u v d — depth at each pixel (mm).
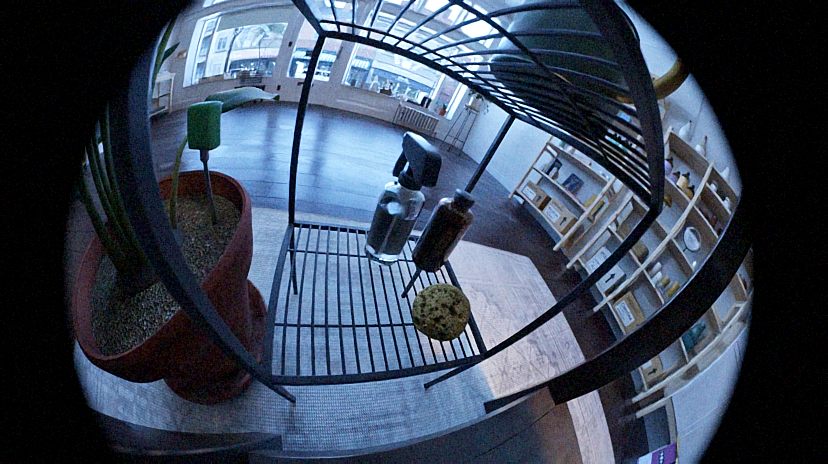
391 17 1477
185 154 588
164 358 76
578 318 958
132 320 69
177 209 170
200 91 1253
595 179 1328
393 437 322
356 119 2214
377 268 605
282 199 650
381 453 155
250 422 232
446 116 3261
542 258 1275
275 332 368
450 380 452
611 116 52
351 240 640
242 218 172
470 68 2454
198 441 56
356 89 2414
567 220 1466
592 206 1203
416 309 244
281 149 929
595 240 1199
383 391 382
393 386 397
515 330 658
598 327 1035
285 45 1408
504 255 1004
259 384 287
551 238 1835
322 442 269
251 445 117
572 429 231
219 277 129
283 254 254
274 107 1758
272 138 1009
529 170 1838
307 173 832
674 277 630
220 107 99
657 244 790
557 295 1007
